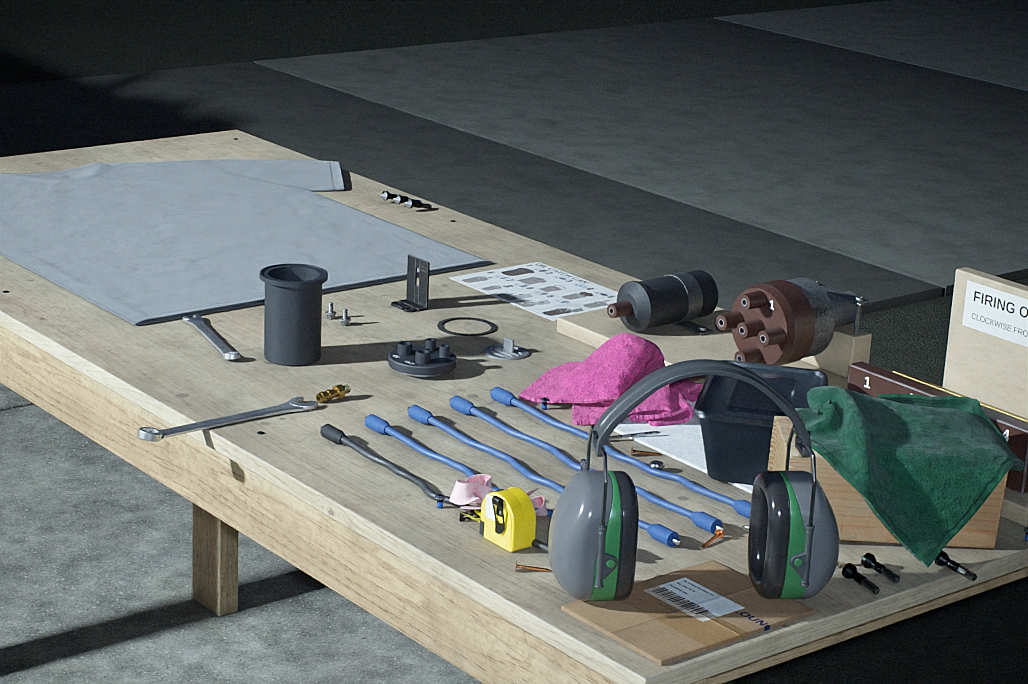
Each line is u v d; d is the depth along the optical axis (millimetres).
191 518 4048
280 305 2411
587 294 2749
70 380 2504
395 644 3588
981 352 2325
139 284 2687
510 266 2856
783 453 2007
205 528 3643
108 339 2493
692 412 2305
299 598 3740
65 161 3285
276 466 2144
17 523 3989
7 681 3402
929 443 2008
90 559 3853
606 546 1825
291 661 3512
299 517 2158
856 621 1898
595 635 1816
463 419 2296
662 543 2007
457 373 2437
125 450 2425
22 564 3819
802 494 1847
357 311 2639
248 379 2385
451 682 3468
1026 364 2280
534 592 1891
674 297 2541
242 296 2658
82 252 2809
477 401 2352
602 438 1822
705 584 1914
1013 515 2094
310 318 2423
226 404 2306
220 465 2264
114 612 3654
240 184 3183
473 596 1911
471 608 1952
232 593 3659
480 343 2543
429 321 2614
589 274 2838
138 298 2632
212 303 2625
